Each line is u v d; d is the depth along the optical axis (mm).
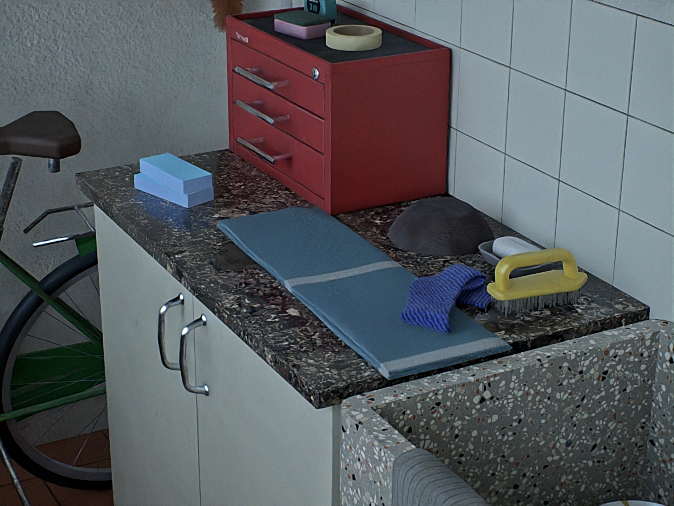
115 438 2805
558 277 2085
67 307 2980
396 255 2253
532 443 1968
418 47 2459
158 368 2482
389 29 2570
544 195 2264
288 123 2487
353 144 2382
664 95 1964
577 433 2005
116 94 3188
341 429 1804
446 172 2519
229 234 2319
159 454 2567
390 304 2056
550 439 1983
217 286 2135
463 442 1901
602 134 2102
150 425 2584
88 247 2893
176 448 2474
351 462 1793
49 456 3361
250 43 2568
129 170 2630
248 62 2591
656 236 2035
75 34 3091
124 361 2655
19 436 3023
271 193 2519
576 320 2030
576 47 2120
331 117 2342
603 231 2144
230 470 2251
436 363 1884
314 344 1952
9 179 2726
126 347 2628
